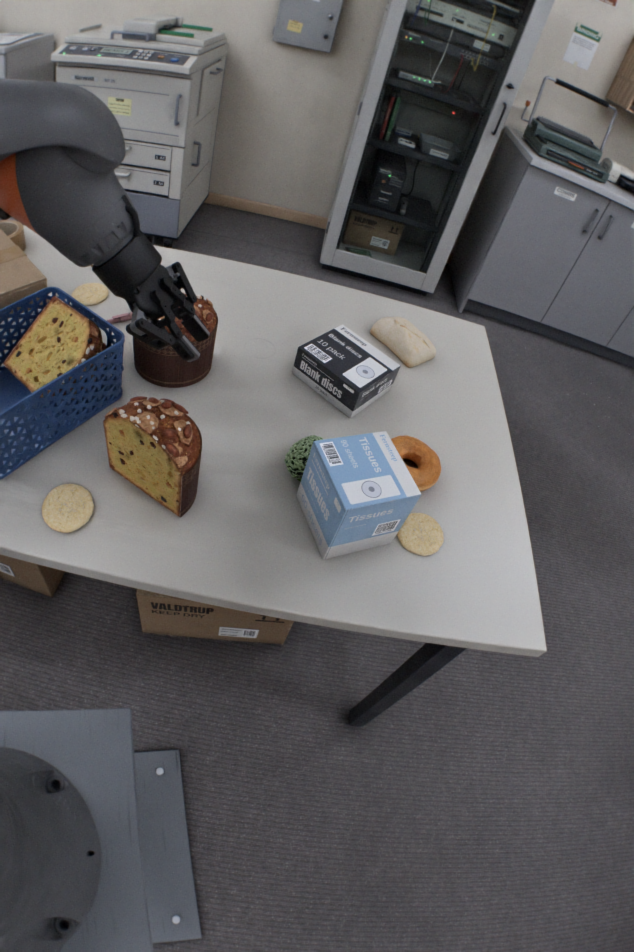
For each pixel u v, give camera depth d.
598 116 2.225
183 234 2.580
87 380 0.710
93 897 0.430
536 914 1.047
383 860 1.090
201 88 1.930
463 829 1.168
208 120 2.244
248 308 1.028
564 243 2.279
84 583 1.356
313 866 1.054
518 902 1.063
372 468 0.672
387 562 0.735
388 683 1.058
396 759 1.256
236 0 1.988
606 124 2.248
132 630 1.313
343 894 1.024
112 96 1.825
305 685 1.331
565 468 2.109
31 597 1.292
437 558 0.758
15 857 0.268
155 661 1.278
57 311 0.731
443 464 0.880
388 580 0.717
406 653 1.450
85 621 1.294
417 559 0.749
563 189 2.074
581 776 1.307
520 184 2.093
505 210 2.227
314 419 0.875
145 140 1.982
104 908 0.431
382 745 1.272
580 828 1.209
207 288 1.043
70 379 0.677
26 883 0.313
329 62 2.217
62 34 2.086
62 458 0.715
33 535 0.633
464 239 2.793
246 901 0.975
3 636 1.208
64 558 0.625
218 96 2.271
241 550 0.694
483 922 1.023
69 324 0.723
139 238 0.553
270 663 1.348
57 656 1.218
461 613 0.709
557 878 1.113
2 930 0.286
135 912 0.437
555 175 2.031
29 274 0.802
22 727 0.525
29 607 1.274
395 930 0.987
